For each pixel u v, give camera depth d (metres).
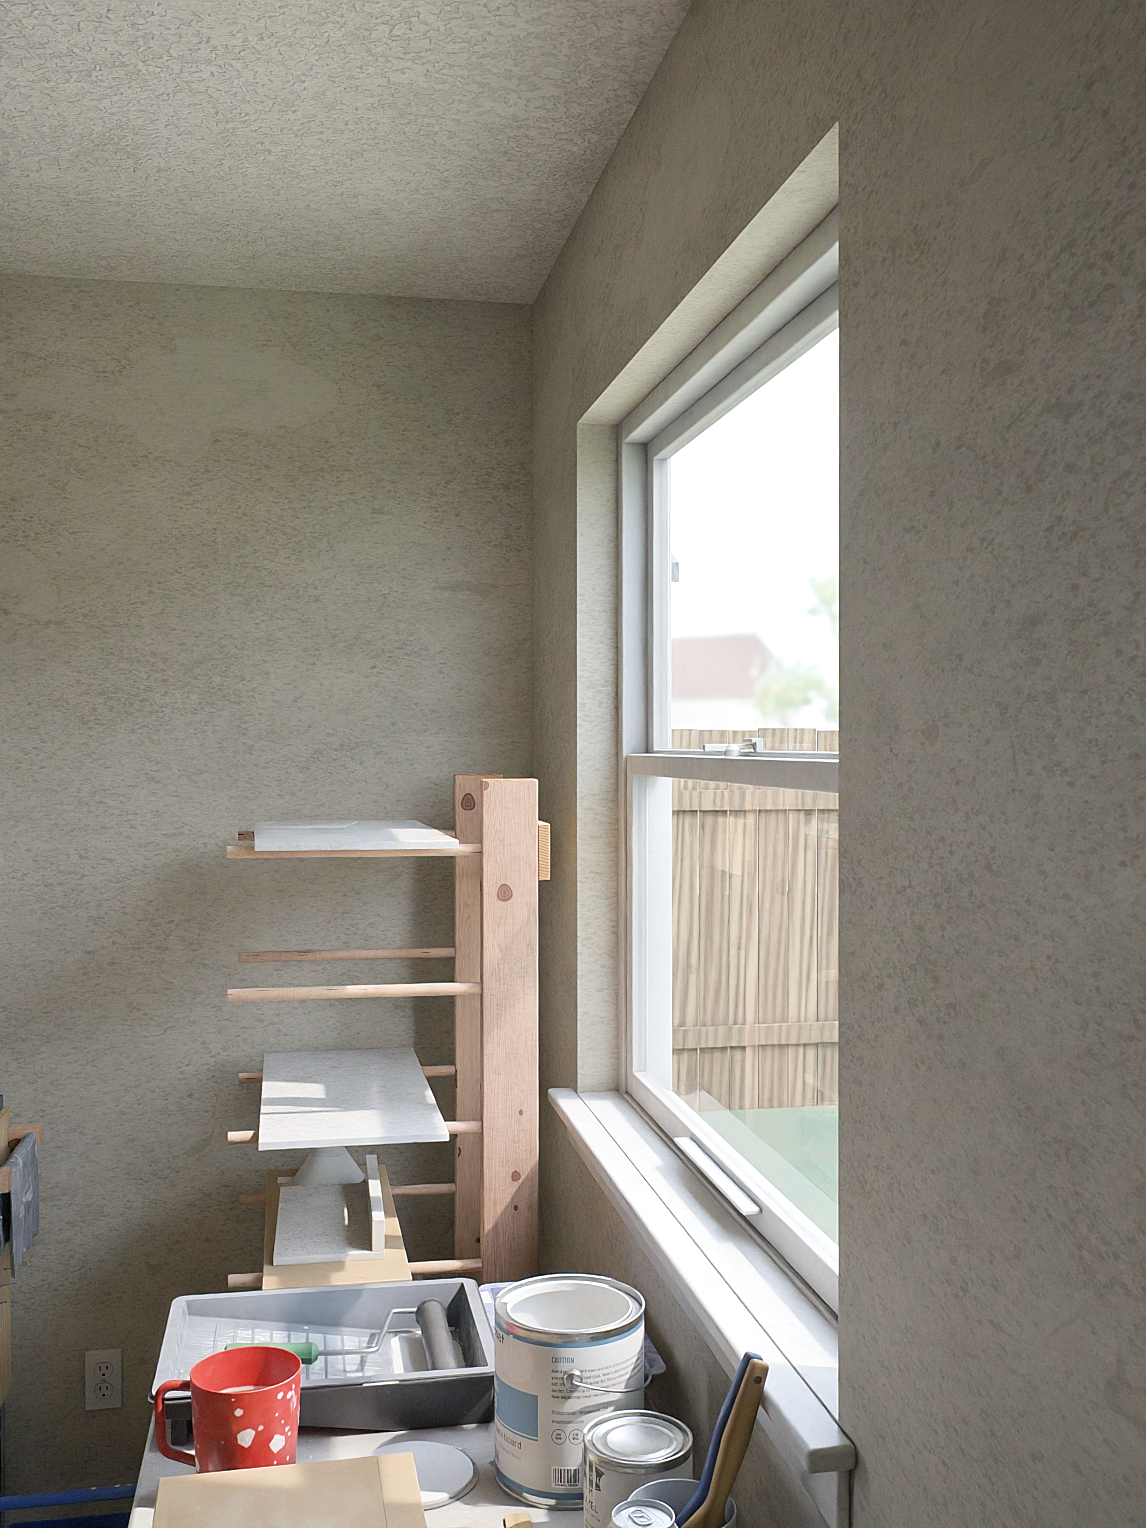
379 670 2.824
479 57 1.842
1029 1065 0.923
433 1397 1.710
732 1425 1.305
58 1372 2.719
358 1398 1.693
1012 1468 0.946
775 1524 1.421
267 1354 1.634
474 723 2.861
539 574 2.805
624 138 2.063
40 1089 2.709
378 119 2.024
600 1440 1.437
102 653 2.725
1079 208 0.861
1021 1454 0.934
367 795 2.822
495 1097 2.265
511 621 2.873
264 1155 2.789
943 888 1.046
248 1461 1.525
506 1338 1.562
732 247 1.564
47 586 2.705
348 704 2.813
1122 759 0.817
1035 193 0.912
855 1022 1.212
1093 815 0.848
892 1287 1.138
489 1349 1.775
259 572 2.779
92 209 2.364
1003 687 0.956
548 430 2.699
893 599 1.132
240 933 2.777
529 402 2.877
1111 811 0.829
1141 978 0.800
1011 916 0.946
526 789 2.271
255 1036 2.784
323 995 2.223
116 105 1.979
